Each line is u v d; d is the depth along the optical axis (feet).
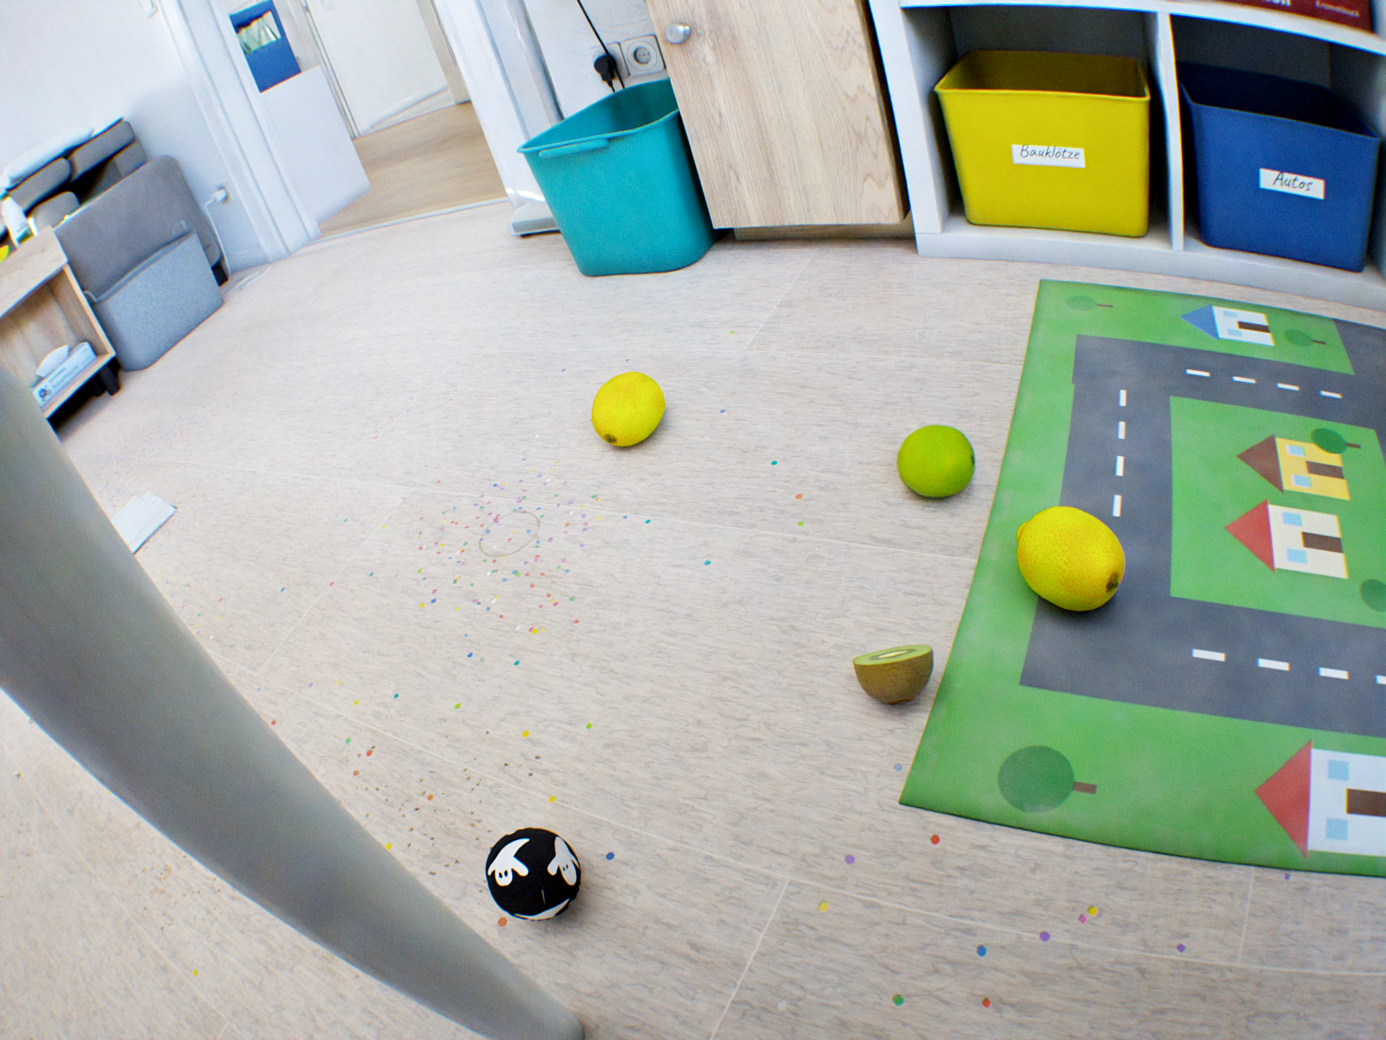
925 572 2.175
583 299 4.133
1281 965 1.100
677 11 3.129
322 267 6.593
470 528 2.900
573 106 5.088
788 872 1.662
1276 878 1.239
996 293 3.153
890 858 1.616
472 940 1.144
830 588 2.232
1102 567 1.739
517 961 1.652
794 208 3.674
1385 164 2.073
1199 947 1.217
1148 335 2.659
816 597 2.222
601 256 4.183
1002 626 1.951
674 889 1.703
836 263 3.698
